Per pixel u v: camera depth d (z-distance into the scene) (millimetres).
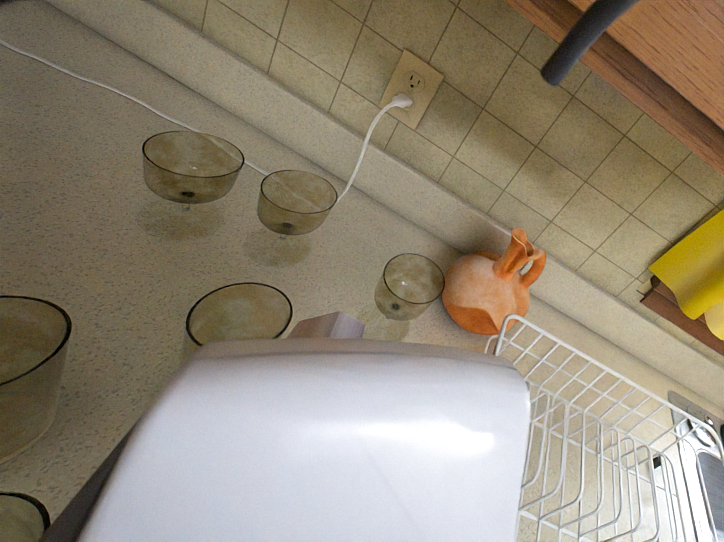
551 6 233
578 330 731
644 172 598
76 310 324
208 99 587
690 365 780
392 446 60
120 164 435
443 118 583
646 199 621
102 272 353
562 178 615
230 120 583
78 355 306
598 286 716
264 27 539
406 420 62
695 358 769
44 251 339
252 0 523
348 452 56
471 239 672
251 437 51
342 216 579
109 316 334
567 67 62
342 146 604
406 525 59
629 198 622
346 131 592
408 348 73
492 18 509
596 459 538
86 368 303
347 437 57
